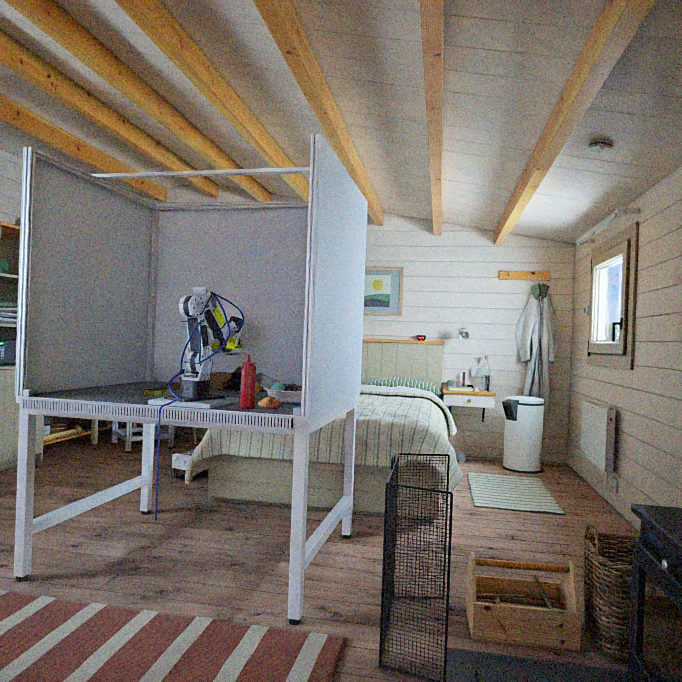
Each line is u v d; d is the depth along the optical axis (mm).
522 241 4912
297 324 2913
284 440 3220
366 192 4009
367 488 3158
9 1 2156
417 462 3108
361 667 1701
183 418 1990
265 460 3266
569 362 4840
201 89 2644
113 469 4021
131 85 2920
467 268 4996
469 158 3221
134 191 5538
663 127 2351
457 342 5010
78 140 4176
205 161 4592
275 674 1641
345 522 2796
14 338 4030
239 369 2794
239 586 2220
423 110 2682
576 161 2932
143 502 3047
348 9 1953
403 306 5099
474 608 1879
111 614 1945
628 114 2299
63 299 2423
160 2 2145
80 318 2534
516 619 1862
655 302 2974
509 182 3512
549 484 4066
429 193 4161
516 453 4423
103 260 2679
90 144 4317
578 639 1837
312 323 1917
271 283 2945
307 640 1826
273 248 2944
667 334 2801
